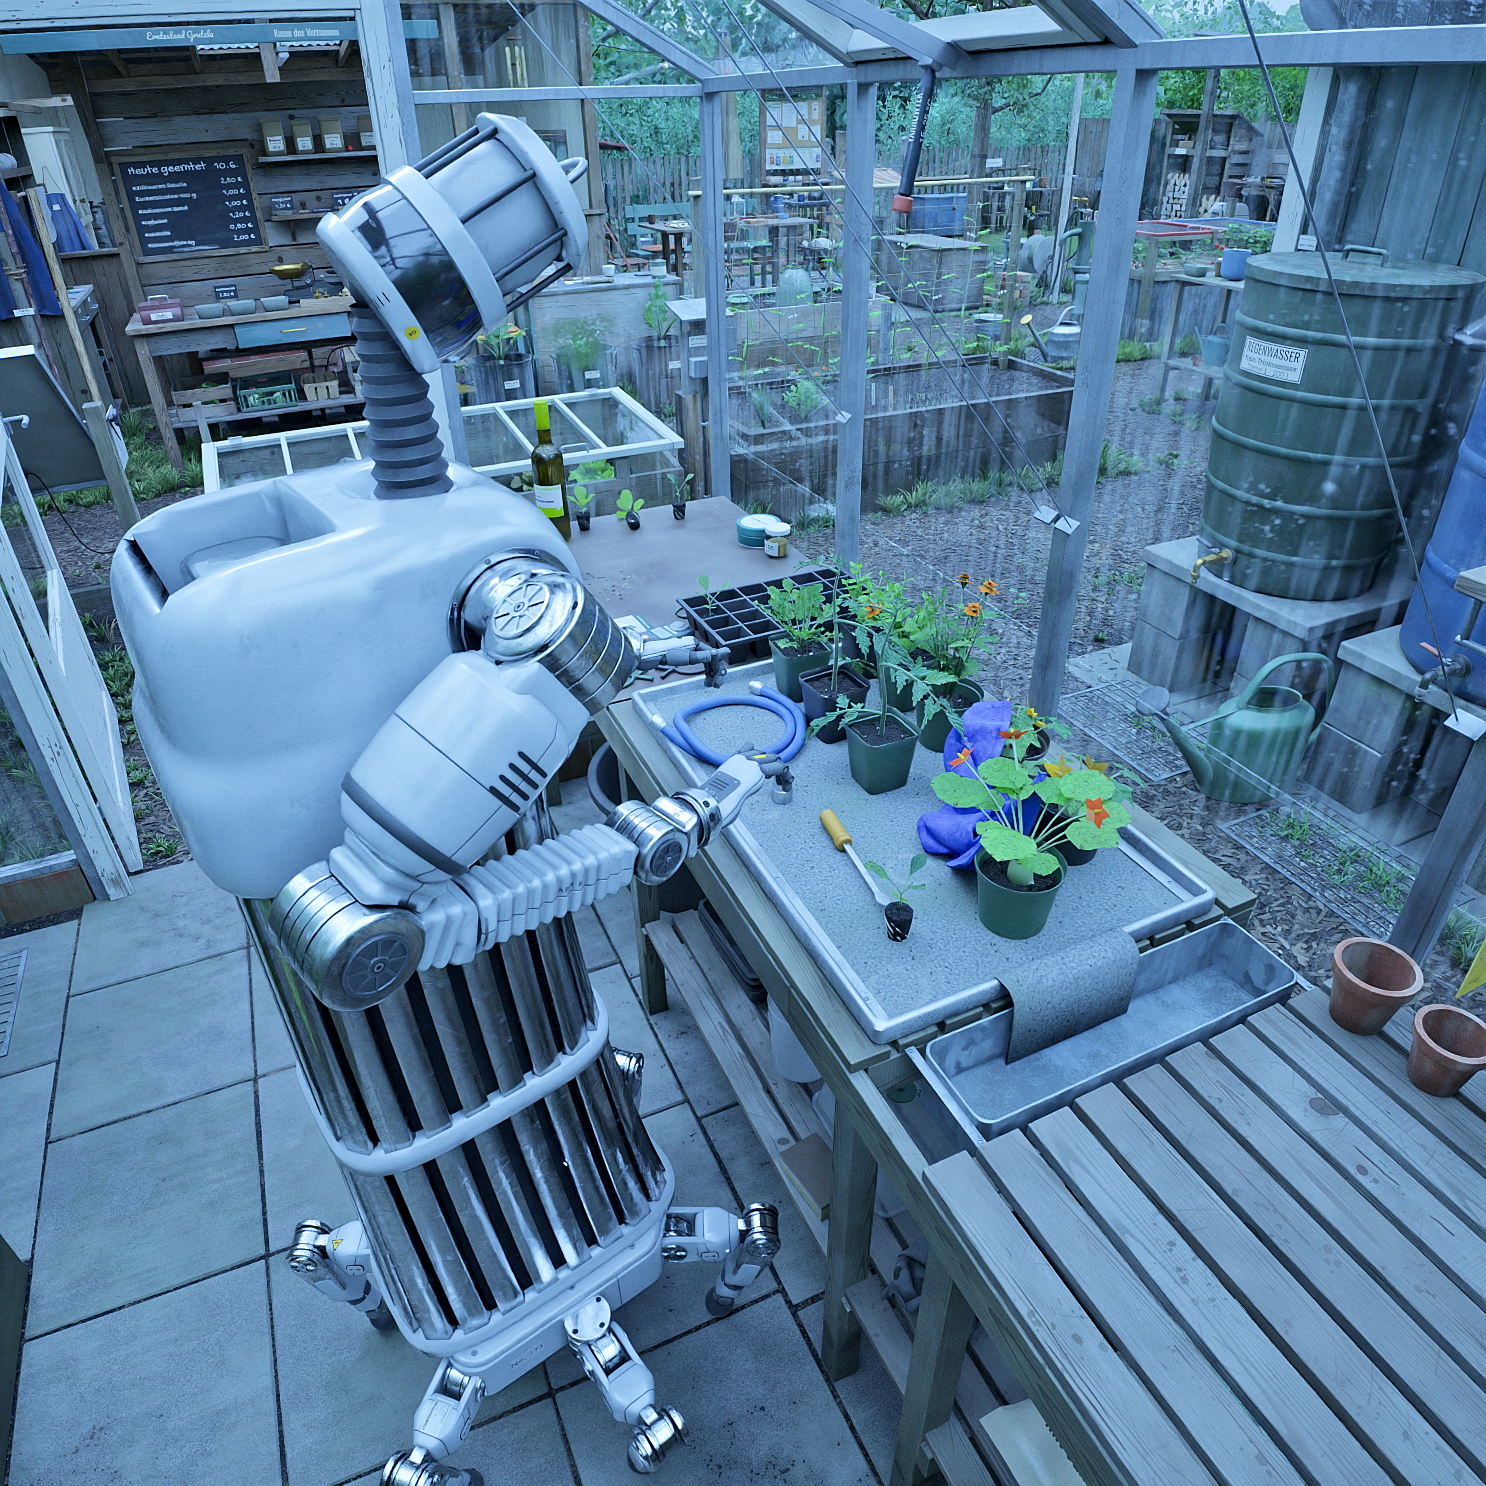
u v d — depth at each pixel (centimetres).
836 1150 124.0
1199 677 330.4
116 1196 179.5
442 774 71.8
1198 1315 82.6
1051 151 1517.4
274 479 90.2
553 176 77.4
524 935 105.0
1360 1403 76.0
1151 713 255.8
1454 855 102.1
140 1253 170.1
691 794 104.8
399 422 83.8
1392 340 239.7
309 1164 185.6
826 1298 143.8
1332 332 244.1
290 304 534.3
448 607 81.5
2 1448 141.4
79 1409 148.0
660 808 104.3
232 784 76.5
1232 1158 95.3
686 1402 149.7
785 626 157.9
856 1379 152.1
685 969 189.4
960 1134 103.7
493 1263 125.4
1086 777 118.7
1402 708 251.8
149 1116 194.6
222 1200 179.1
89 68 847.8
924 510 478.0
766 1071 168.9
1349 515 264.5
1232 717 266.7
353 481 89.8
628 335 646.3
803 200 1168.4
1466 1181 92.0
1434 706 241.4
